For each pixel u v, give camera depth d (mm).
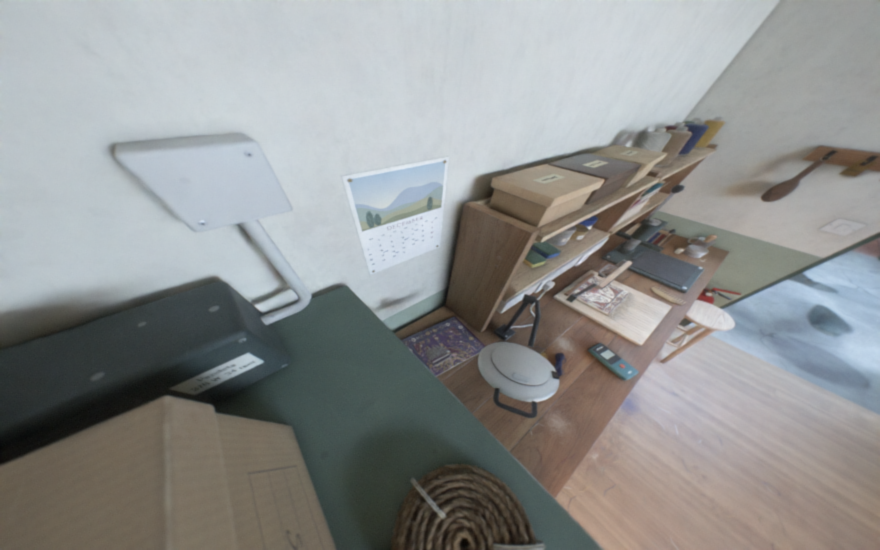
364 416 369
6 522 128
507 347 596
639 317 1065
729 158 1325
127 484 141
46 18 189
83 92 220
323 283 574
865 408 1513
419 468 323
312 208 427
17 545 122
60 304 315
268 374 406
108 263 315
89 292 324
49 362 274
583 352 942
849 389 1604
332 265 551
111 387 258
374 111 377
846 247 1211
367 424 361
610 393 823
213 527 150
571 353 937
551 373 542
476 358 910
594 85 661
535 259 914
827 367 1723
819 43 993
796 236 1305
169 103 253
